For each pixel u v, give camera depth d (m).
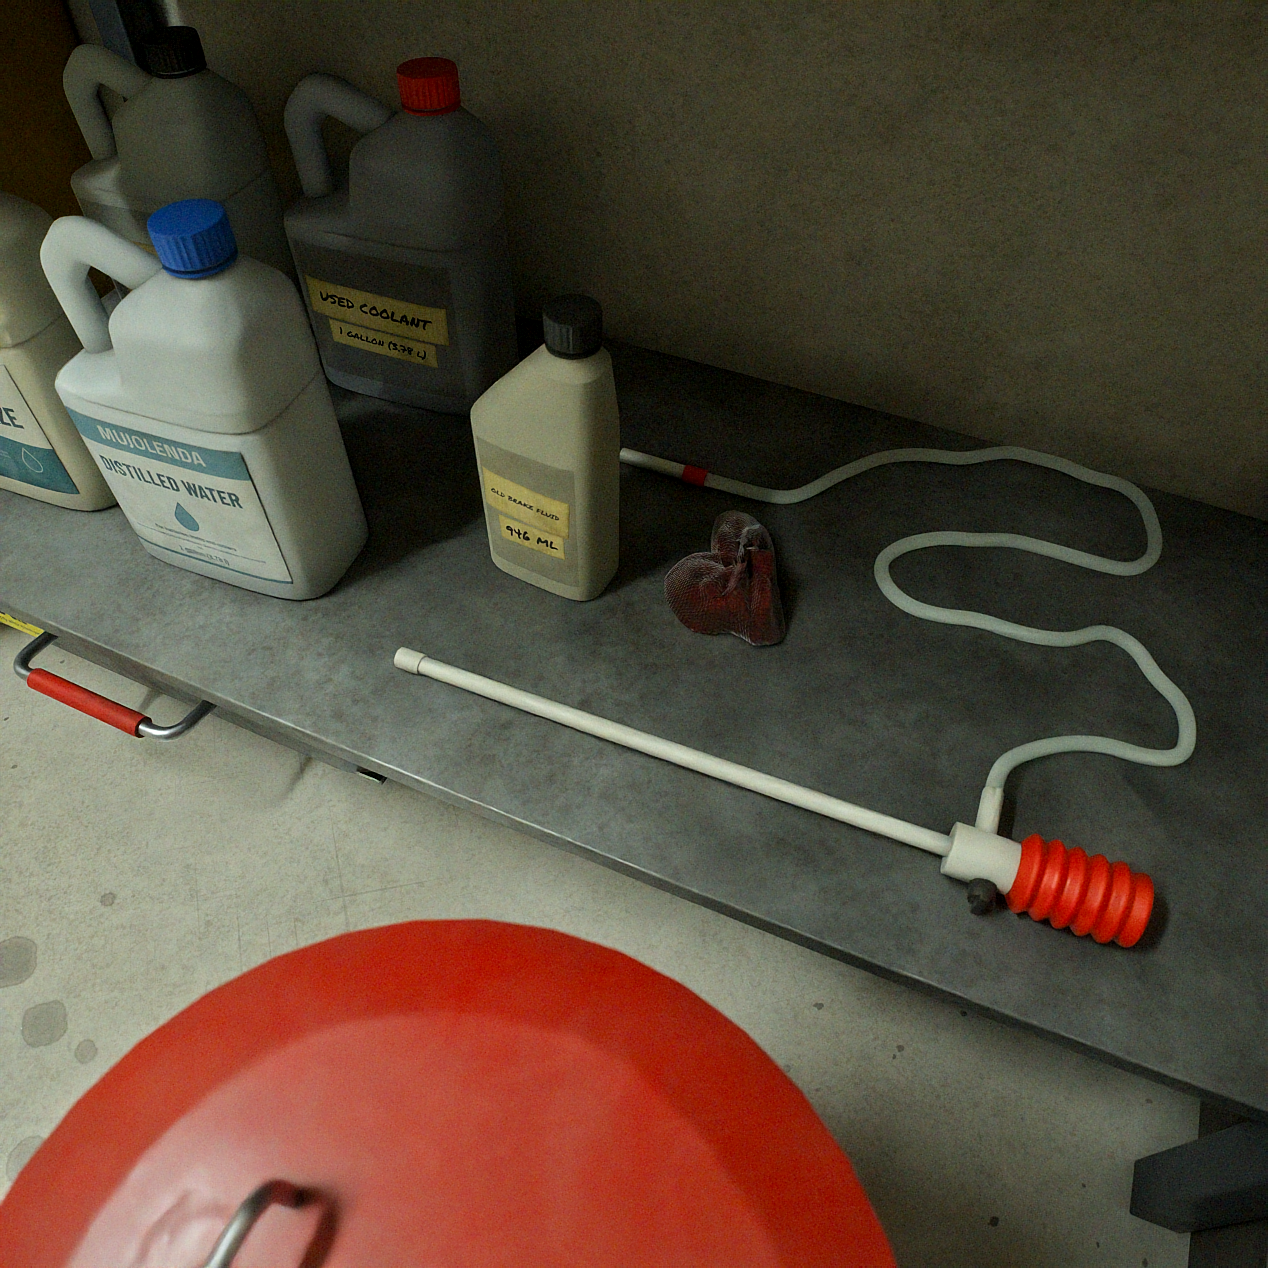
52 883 0.764
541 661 0.673
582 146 0.816
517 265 0.942
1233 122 0.603
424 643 0.682
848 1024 0.706
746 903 0.561
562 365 0.552
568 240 0.896
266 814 0.810
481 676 0.647
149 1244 0.261
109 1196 0.269
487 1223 0.267
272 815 0.810
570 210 0.870
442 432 0.832
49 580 0.715
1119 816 0.600
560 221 0.883
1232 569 0.744
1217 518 0.781
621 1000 0.318
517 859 0.789
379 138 0.673
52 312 0.648
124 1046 0.683
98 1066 0.673
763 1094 0.301
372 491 0.783
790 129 0.733
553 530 0.651
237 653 0.673
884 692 0.661
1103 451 0.832
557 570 0.685
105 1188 0.271
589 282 0.923
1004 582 0.729
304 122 0.707
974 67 0.646
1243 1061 0.502
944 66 0.654
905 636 0.693
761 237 0.814
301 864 0.781
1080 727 0.644
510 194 0.882
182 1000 0.707
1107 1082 0.679
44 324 0.644
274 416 0.580
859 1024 0.706
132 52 0.866
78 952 0.728
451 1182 0.274
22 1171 0.282
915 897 0.564
